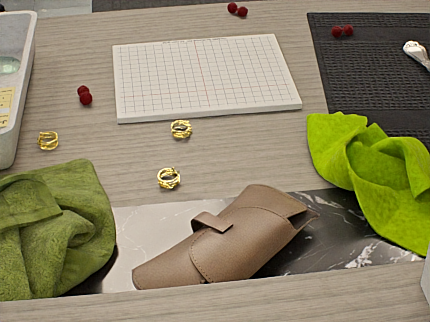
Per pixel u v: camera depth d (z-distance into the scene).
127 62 0.971
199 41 1.009
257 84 0.930
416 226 0.744
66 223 0.680
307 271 0.706
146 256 0.722
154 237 0.741
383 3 1.111
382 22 1.061
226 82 0.934
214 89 0.922
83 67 0.979
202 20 1.070
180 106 0.896
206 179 0.808
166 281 0.657
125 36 1.038
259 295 0.535
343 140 0.816
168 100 0.905
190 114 0.889
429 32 1.041
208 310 0.525
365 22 1.060
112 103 0.916
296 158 0.834
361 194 0.743
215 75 0.946
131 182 0.805
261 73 0.949
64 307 0.527
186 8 1.098
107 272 0.706
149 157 0.837
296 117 0.892
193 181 0.806
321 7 1.099
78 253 0.692
